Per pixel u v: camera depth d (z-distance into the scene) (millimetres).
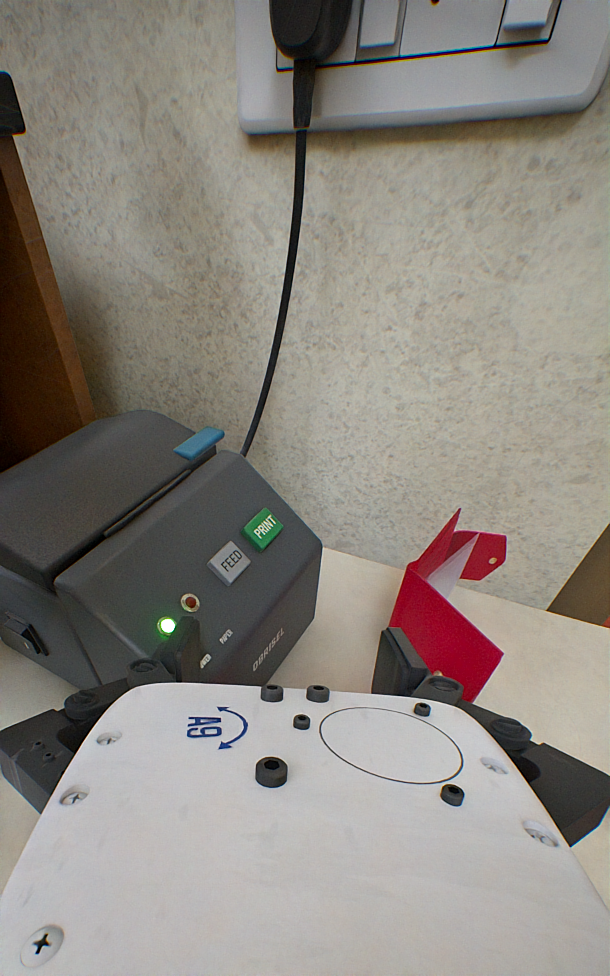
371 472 407
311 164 290
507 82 233
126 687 144
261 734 95
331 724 100
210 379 419
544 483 347
